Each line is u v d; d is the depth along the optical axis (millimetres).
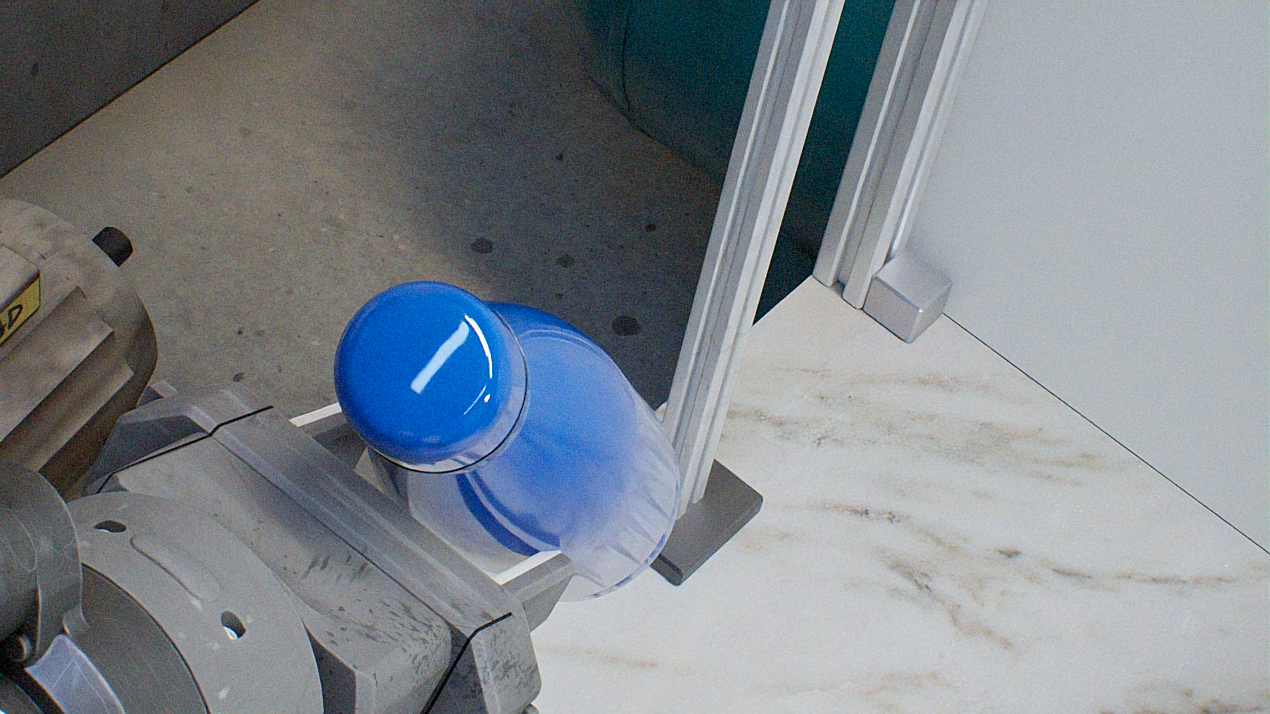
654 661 1293
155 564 623
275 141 2391
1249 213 1265
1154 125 1274
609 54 1944
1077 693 1314
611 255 2368
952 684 1308
